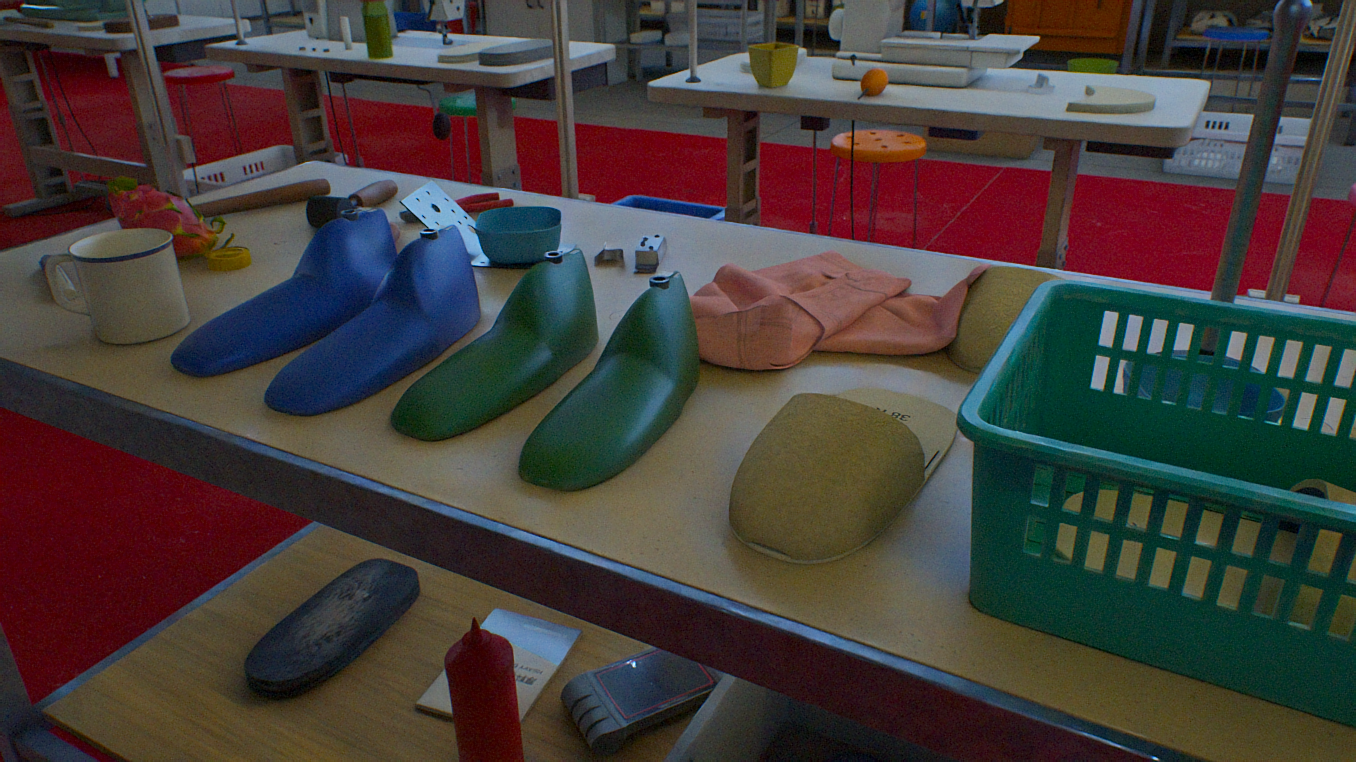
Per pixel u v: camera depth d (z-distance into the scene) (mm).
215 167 3691
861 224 3881
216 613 1547
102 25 3518
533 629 1487
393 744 1304
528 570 683
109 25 3423
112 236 1006
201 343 928
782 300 982
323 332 981
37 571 1983
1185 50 7277
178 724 1344
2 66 3986
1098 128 1976
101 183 4046
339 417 838
